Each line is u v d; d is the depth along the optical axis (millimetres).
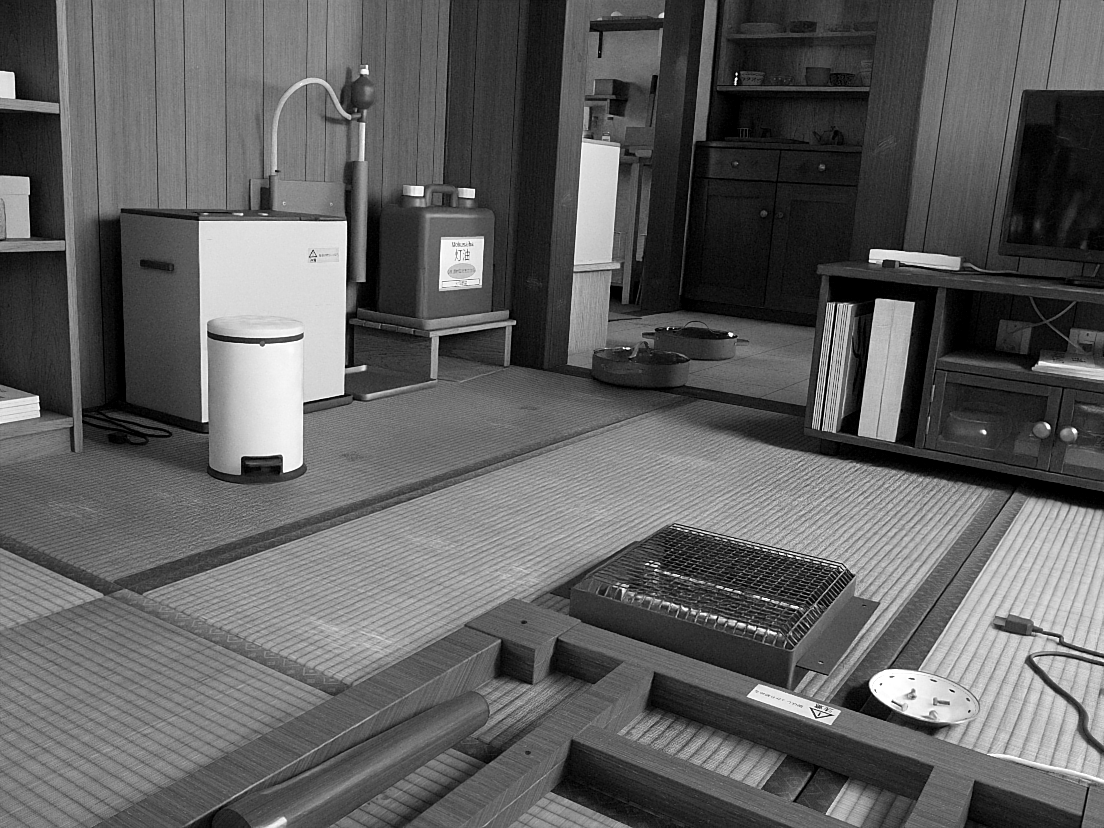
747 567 1319
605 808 911
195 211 2176
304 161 2648
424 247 2730
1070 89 2178
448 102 3083
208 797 821
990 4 2237
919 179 2378
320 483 1804
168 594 1303
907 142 2372
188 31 2287
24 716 999
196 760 945
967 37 2273
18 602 1251
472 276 2921
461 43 3030
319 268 2298
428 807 897
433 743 948
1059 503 1967
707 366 3270
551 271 2980
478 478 1894
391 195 2952
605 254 3393
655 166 4537
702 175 4579
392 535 1568
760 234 4472
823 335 2160
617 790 927
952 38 2290
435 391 2635
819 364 2180
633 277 4863
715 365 3299
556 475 1946
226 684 1087
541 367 3043
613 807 913
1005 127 2260
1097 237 1979
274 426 1789
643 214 5236
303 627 1234
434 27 2983
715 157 4531
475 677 1106
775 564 1410
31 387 1939
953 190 2340
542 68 2881
